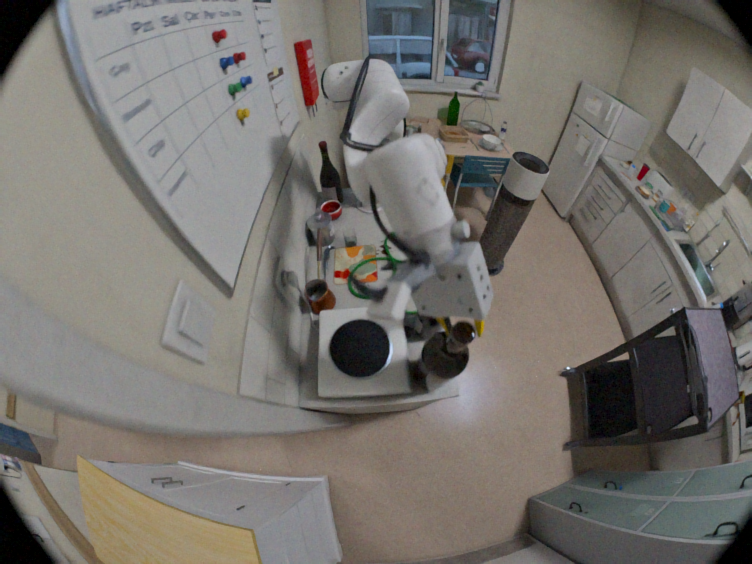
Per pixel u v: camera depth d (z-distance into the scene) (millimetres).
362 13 1085
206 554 274
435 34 1253
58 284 72
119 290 145
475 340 1591
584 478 888
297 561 530
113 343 129
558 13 825
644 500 335
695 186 788
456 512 994
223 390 303
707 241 768
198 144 245
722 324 427
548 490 974
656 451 822
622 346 902
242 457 1164
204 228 281
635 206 1239
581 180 1771
